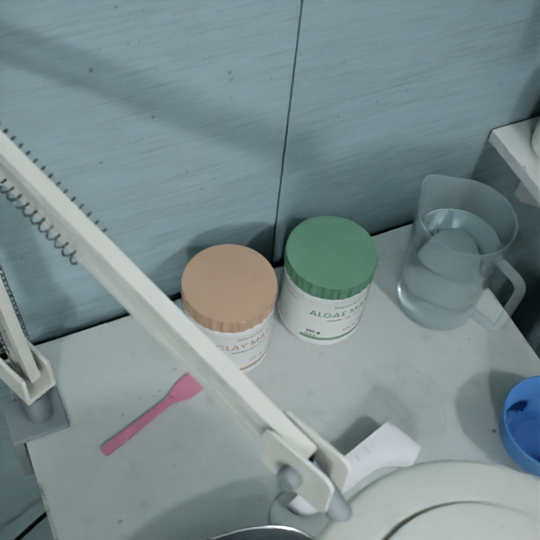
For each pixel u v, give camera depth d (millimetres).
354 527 451
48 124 705
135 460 846
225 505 825
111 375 901
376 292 988
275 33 733
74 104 700
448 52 852
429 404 906
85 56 667
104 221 830
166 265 931
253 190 892
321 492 439
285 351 933
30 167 483
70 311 922
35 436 847
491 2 820
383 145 928
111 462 844
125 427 867
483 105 950
